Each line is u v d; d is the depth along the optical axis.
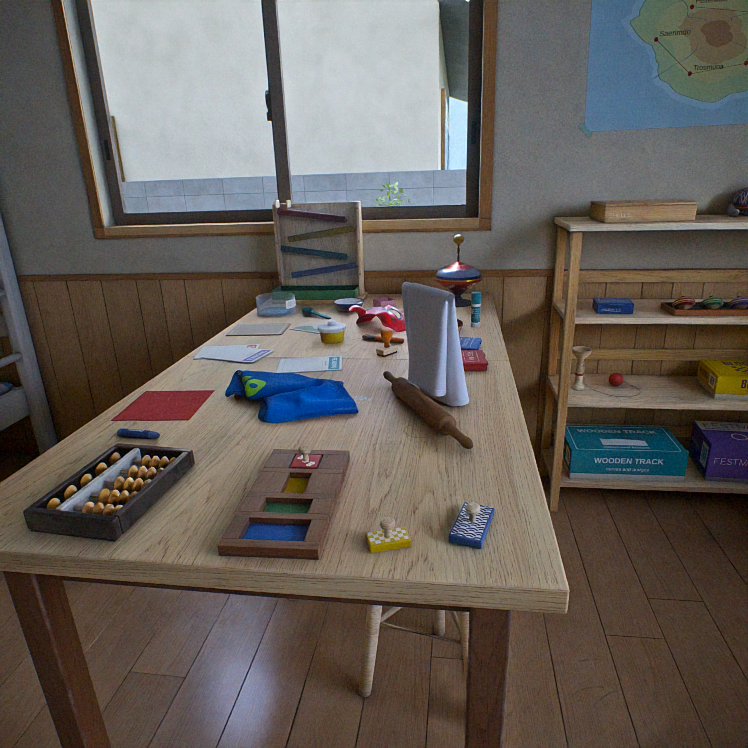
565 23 1.735
